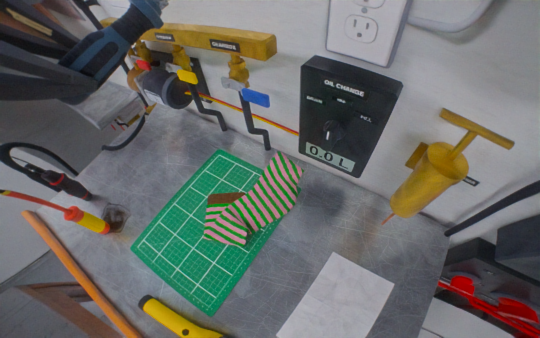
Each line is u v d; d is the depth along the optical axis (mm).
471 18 141
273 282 352
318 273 359
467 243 385
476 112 207
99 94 720
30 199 253
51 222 400
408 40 192
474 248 352
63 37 131
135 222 408
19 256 1062
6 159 375
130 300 322
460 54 173
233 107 451
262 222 405
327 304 330
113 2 355
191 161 491
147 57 370
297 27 244
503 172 238
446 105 224
